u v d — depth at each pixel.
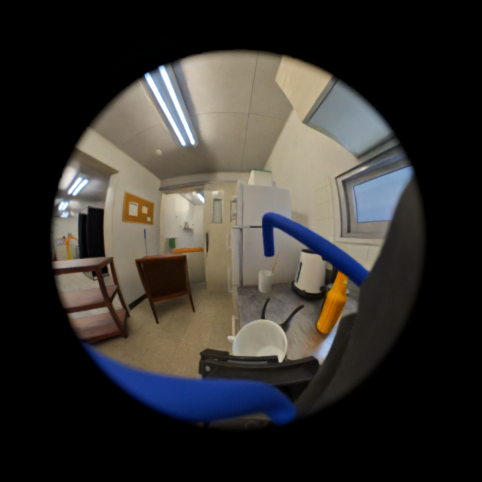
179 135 0.584
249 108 0.434
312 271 0.320
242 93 0.295
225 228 1.519
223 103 0.380
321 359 0.085
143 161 0.807
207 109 0.418
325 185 0.380
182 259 0.940
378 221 0.163
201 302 1.248
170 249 1.931
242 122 0.585
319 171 0.399
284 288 0.428
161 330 0.625
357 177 0.215
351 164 0.202
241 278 0.523
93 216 0.862
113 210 0.605
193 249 2.042
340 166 0.259
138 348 0.331
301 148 0.484
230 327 0.836
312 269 0.321
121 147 0.422
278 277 0.526
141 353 0.304
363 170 0.166
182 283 1.001
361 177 0.196
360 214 0.245
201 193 2.277
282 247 0.516
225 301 1.319
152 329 0.593
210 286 1.563
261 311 0.288
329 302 0.157
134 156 0.651
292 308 0.280
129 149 0.514
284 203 0.511
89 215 0.751
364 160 0.139
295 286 0.389
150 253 1.305
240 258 0.515
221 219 1.519
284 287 0.437
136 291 0.897
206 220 1.489
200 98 0.303
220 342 0.641
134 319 0.606
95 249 0.950
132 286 0.848
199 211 3.311
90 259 0.332
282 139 0.685
